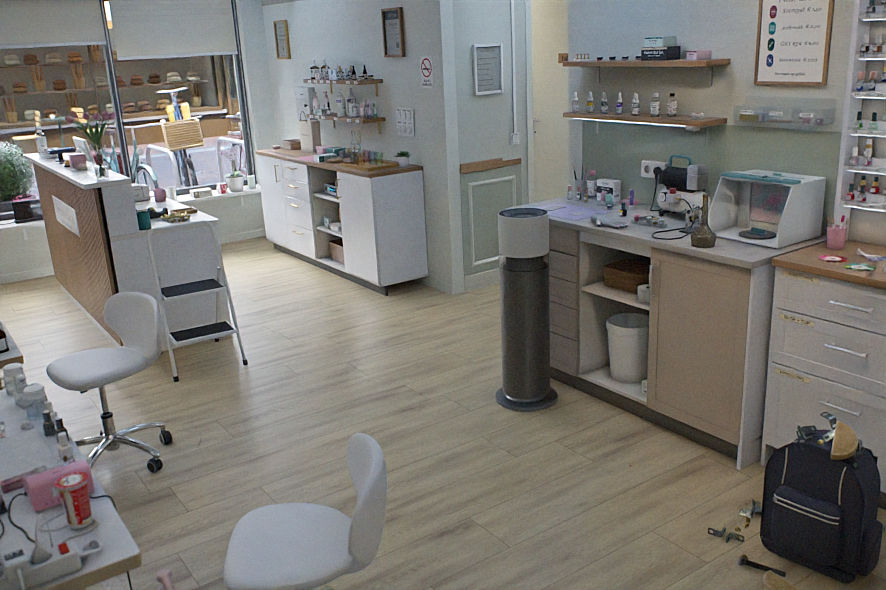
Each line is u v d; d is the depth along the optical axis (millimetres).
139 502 3371
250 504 3316
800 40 3346
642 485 3312
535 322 3921
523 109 5893
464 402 4145
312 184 6483
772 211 3474
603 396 4073
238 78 7624
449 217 5730
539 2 6877
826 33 3244
